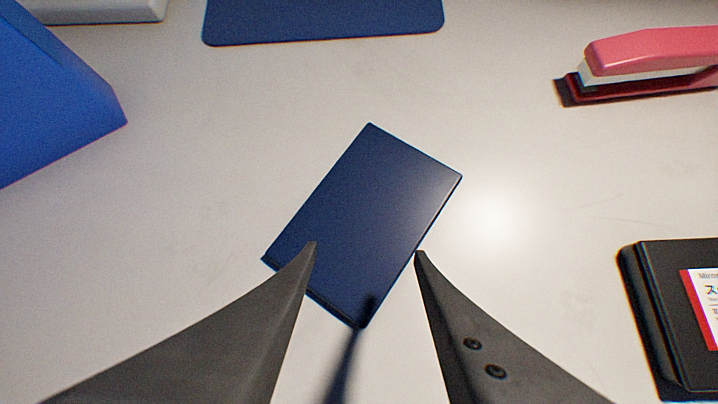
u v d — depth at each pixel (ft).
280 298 0.291
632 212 0.597
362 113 0.698
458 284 0.567
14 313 0.585
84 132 0.675
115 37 0.810
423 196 0.603
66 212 0.650
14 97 0.555
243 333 0.239
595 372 0.511
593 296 0.550
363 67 0.741
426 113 0.691
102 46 0.801
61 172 0.682
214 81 0.747
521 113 0.680
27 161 0.657
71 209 0.651
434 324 0.311
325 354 0.538
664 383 0.502
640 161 0.631
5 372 0.551
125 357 0.551
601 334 0.529
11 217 0.651
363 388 0.518
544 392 0.205
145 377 0.192
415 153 0.635
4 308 0.589
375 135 0.653
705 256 0.515
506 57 0.732
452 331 0.265
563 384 0.214
